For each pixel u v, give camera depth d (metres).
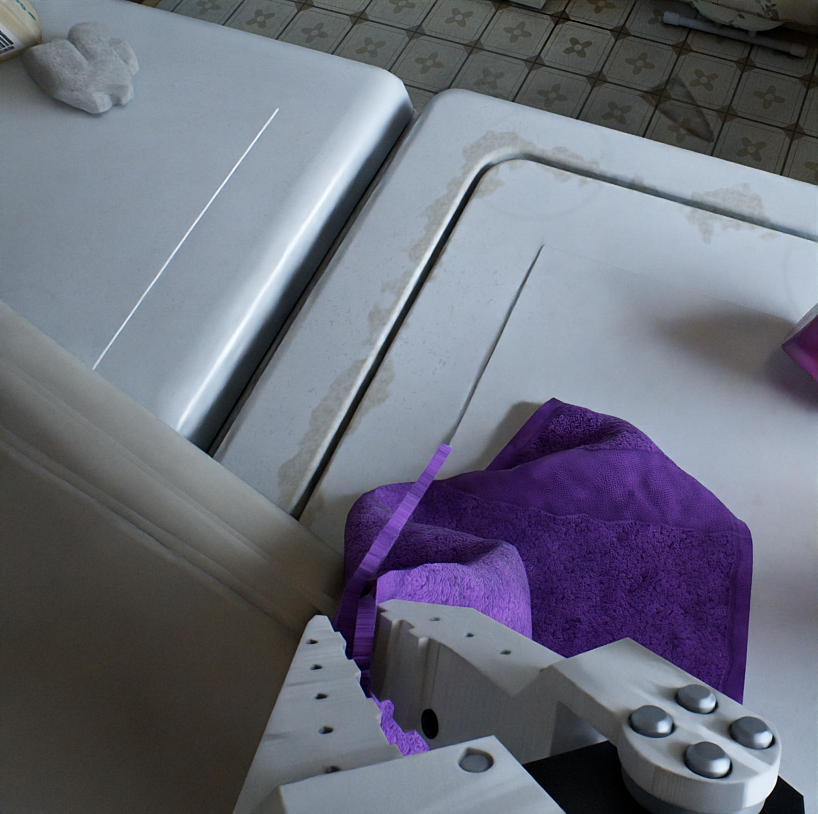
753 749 0.093
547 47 1.655
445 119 0.417
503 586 0.202
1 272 0.366
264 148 0.406
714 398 0.342
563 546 0.296
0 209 0.383
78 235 0.377
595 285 0.368
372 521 0.271
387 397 0.340
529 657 0.127
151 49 0.440
